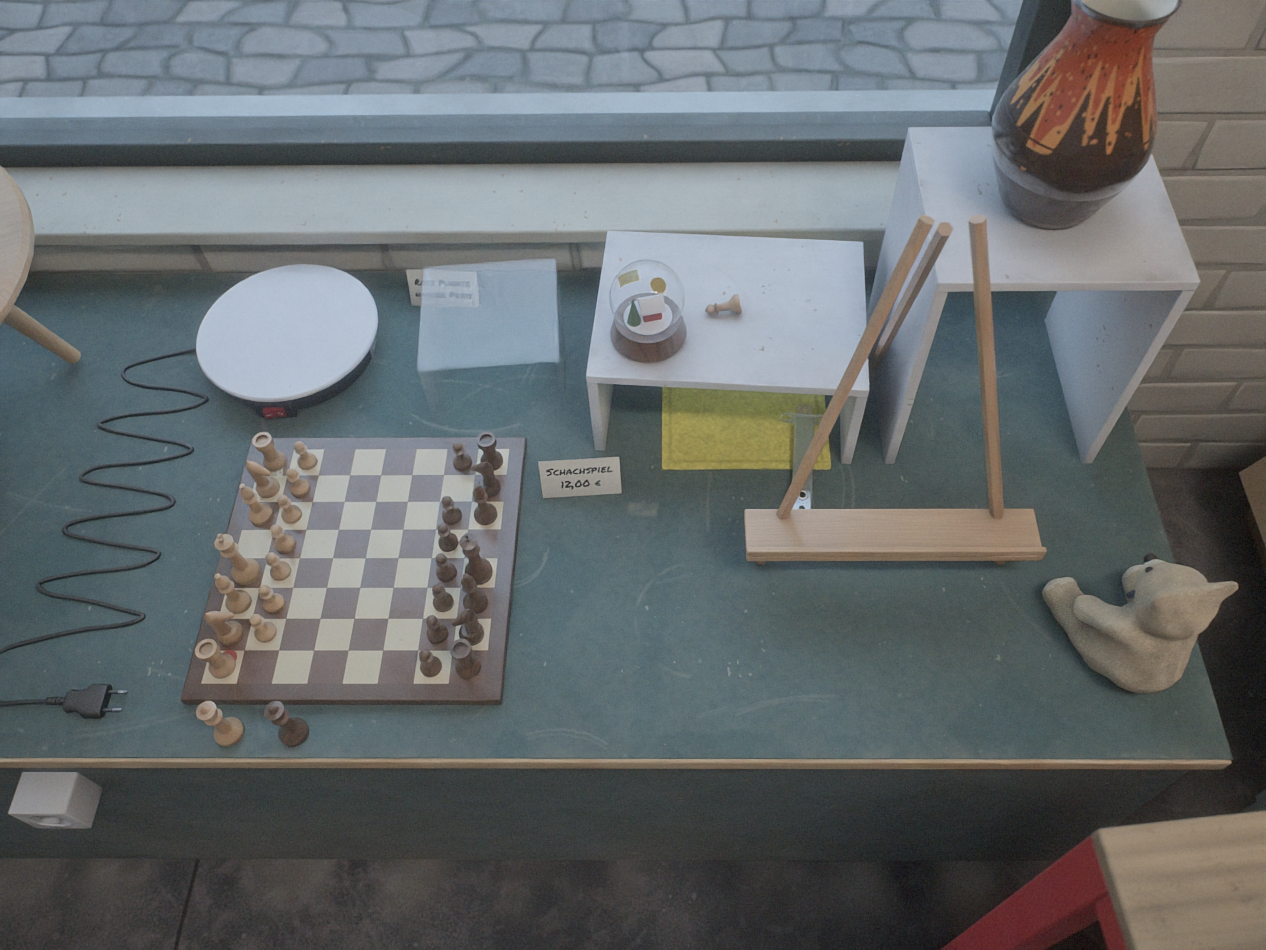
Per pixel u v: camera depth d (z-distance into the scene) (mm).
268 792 1172
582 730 1026
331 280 1308
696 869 1431
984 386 937
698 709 1036
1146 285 946
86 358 1299
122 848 1398
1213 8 1063
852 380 932
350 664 1054
